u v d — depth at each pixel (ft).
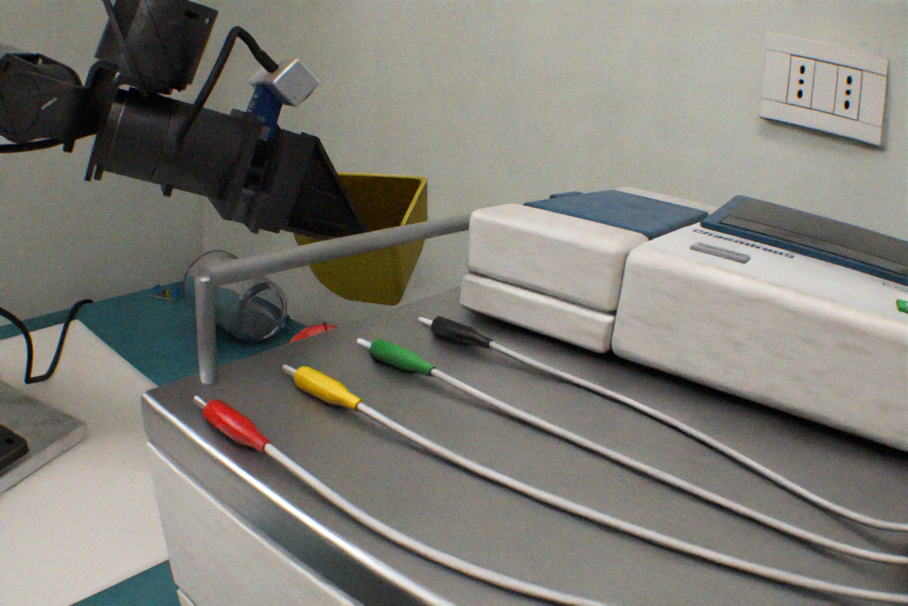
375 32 2.425
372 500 0.621
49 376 1.963
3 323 2.549
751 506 0.642
